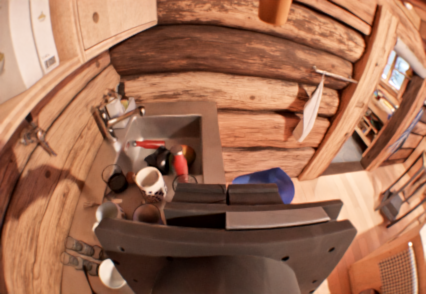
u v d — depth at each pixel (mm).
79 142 554
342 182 1726
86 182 577
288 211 58
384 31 498
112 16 262
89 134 629
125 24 337
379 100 1663
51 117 377
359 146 2232
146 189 502
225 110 1148
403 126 1182
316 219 52
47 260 265
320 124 1201
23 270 146
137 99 969
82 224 456
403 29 431
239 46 771
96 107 587
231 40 757
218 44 760
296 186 1686
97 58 610
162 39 725
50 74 143
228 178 1649
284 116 1164
